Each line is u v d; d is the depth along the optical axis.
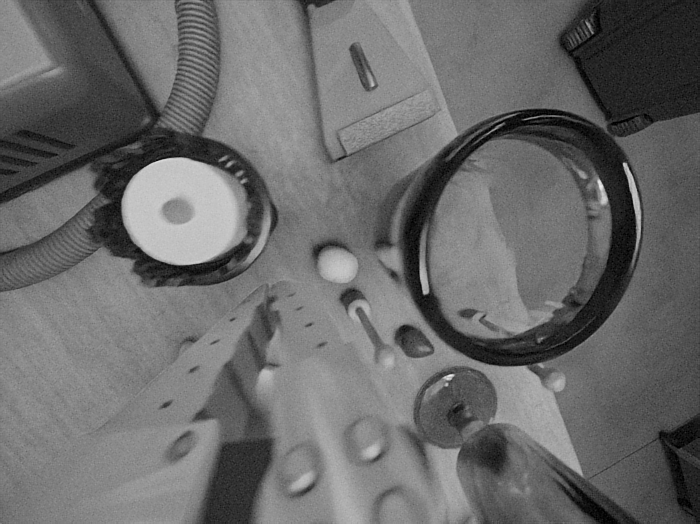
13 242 0.210
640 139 1.245
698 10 0.792
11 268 0.190
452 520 0.301
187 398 0.065
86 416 0.235
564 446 0.308
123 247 0.095
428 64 0.232
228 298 0.237
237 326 0.087
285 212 0.233
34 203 0.208
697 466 1.319
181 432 0.051
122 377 0.234
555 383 0.160
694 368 1.475
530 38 1.117
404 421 0.276
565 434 0.306
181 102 0.190
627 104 1.090
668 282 1.375
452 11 1.063
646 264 1.342
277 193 0.230
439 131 0.241
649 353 1.420
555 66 1.147
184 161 0.094
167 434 0.051
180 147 0.098
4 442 0.229
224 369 0.074
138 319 0.229
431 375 0.273
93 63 0.146
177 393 0.067
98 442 0.051
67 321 0.222
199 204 0.097
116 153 0.087
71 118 0.152
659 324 1.403
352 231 0.243
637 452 1.503
